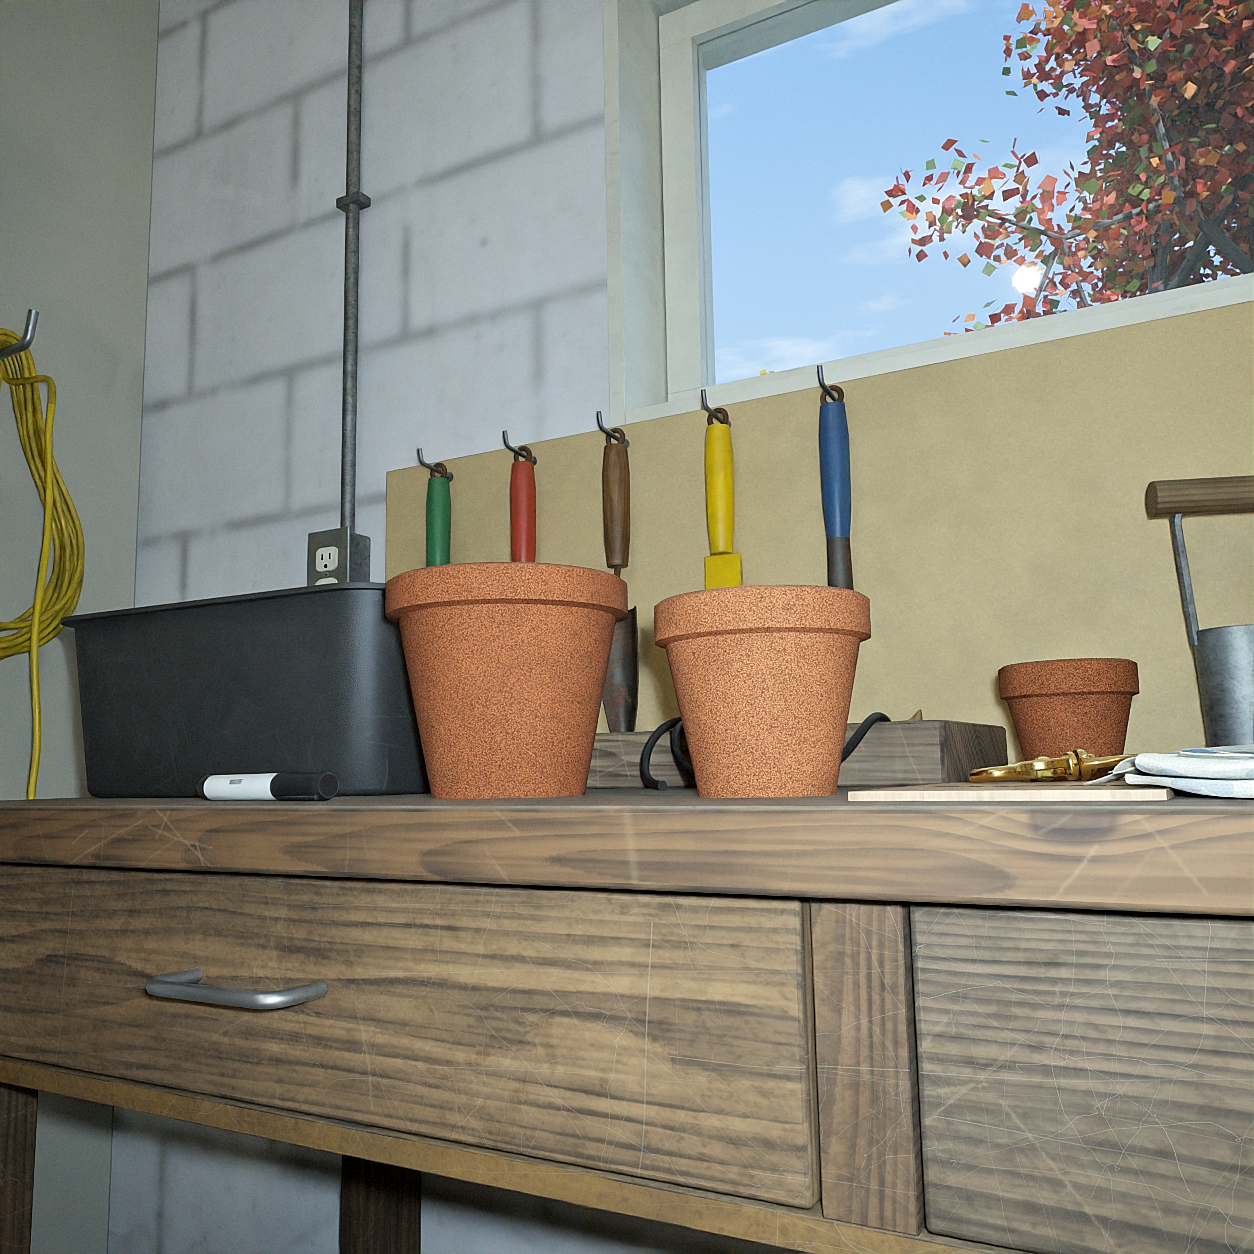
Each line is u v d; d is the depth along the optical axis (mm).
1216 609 852
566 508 1168
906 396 994
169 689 829
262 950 598
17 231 1431
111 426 1533
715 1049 461
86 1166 1414
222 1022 608
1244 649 764
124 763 850
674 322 1265
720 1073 459
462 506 1240
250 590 1428
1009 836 382
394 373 1341
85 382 1502
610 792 716
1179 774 405
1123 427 899
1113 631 887
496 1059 515
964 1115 409
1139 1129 380
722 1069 459
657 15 1327
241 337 1490
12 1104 796
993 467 948
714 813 438
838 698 551
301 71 1486
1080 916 397
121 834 619
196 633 816
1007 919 409
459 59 1342
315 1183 1268
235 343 1495
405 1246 1148
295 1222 1277
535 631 621
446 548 1217
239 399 1479
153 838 605
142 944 647
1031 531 927
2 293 1406
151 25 1649
